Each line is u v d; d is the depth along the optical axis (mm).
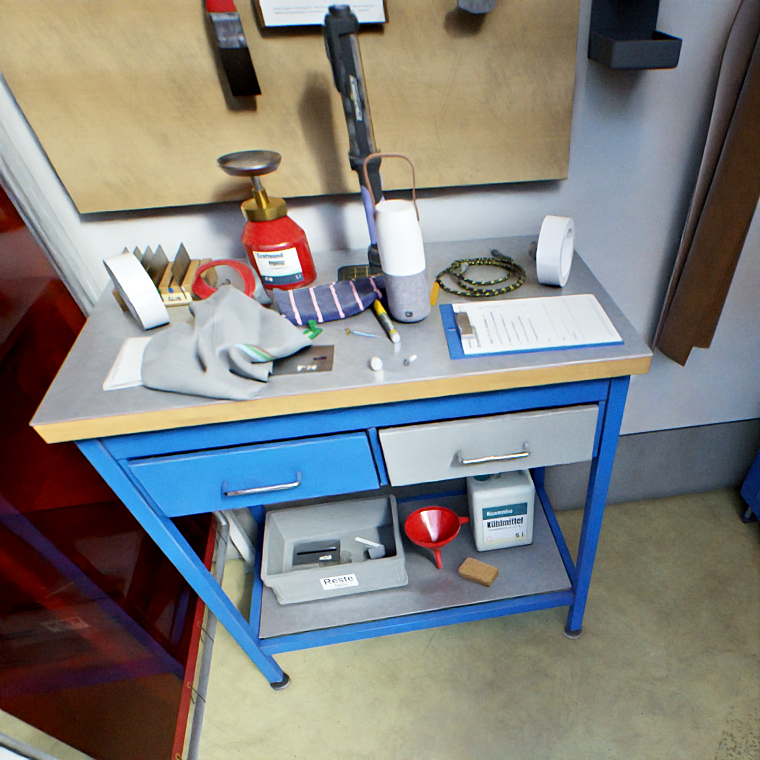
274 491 963
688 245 1278
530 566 1526
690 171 1161
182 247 998
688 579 1773
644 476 1907
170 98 888
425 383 836
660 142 1107
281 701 1507
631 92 1031
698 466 1920
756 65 981
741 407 1736
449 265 1086
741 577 1779
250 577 1781
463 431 941
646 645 1617
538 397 933
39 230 955
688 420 1737
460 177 1060
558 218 941
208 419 812
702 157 1054
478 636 1638
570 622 1579
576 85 1007
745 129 1045
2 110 882
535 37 917
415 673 1560
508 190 1125
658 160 1133
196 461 882
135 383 817
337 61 802
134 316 925
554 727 1459
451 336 901
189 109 904
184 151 946
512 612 1471
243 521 1707
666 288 1365
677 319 1369
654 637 1635
